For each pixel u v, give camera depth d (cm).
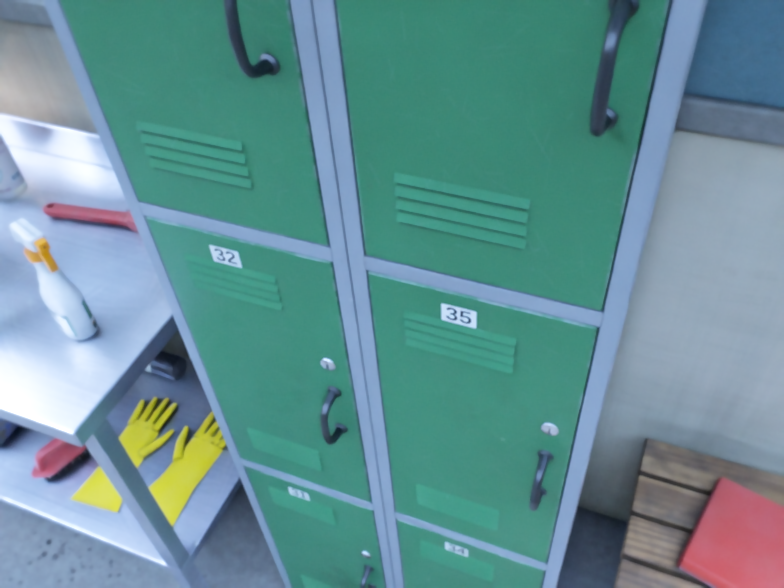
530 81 56.5
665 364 140.9
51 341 121.5
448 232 70.6
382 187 70.2
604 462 171.2
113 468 125.0
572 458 90.1
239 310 95.1
